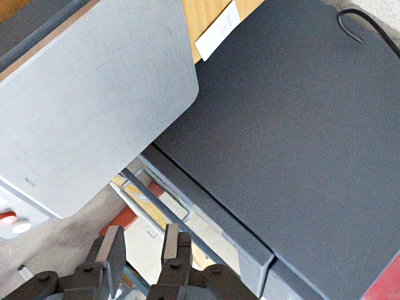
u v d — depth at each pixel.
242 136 0.605
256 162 0.588
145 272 2.693
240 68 0.648
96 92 0.347
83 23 0.290
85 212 2.495
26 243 2.236
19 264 2.320
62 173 0.385
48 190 0.386
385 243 0.532
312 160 0.581
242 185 0.577
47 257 2.504
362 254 0.529
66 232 2.480
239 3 0.517
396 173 0.564
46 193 0.387
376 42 0.643
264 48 0.657
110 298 0.217
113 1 0.298
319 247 0.537
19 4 0.300
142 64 0.369
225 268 0.198
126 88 0.374
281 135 0.600
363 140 0.586
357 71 0.627
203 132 0.613
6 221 0.397
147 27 0.342
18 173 0.340
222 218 0.563
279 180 0.575
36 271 2.514
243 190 0.575
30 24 0.286
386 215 0.544
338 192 0.561
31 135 0.323
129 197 1.132
